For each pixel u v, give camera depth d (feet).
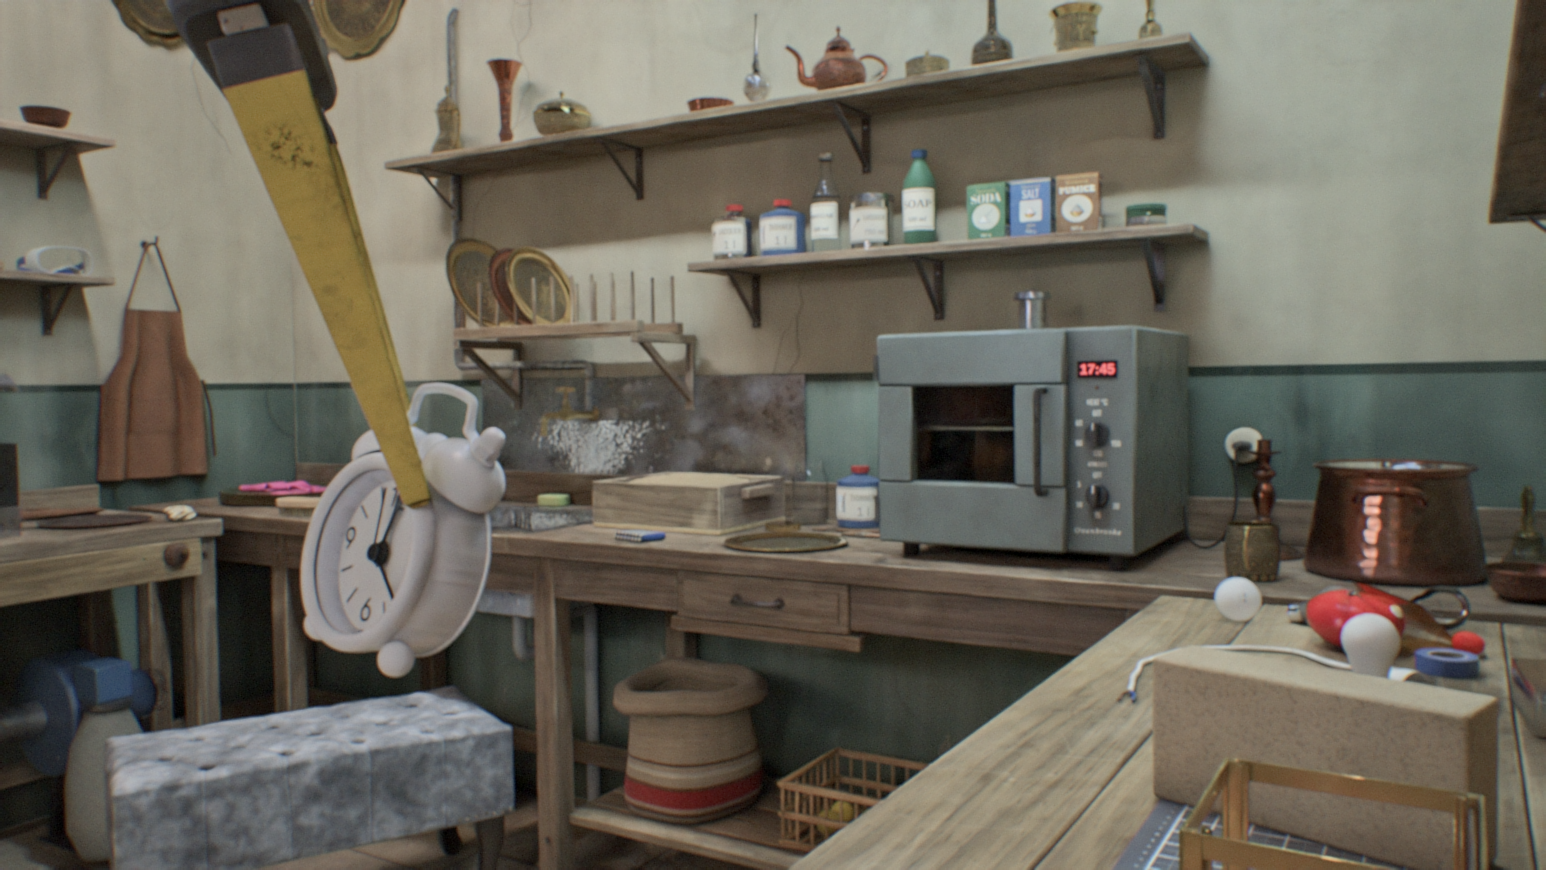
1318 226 7.485
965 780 3.224
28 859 9.750
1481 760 2.540
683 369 10.137
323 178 0.964
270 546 10.214
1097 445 6.639
